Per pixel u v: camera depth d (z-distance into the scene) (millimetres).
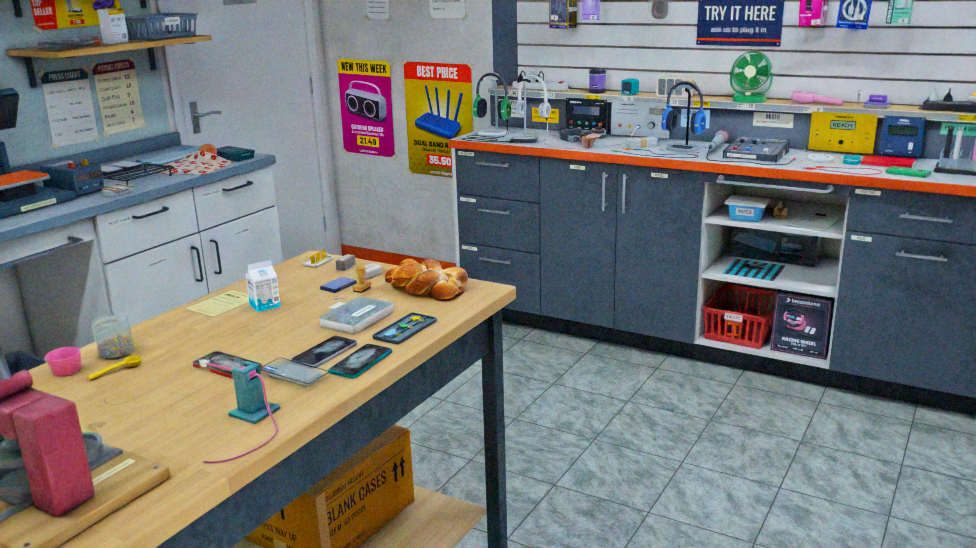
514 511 2824
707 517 2768
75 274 3274
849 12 3359
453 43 4426
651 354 3901
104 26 3454
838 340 3434
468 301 2176
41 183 3415
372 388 1776
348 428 1802
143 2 3805
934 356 3271
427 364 2032
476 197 4078
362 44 4711
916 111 3348
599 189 3746
